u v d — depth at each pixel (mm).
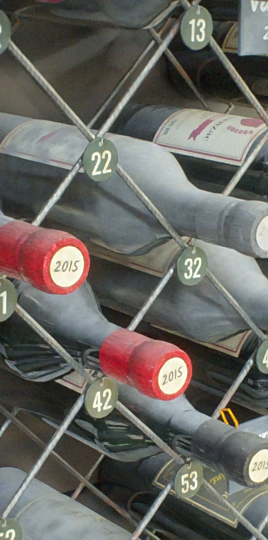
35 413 853
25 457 997
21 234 614
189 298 809
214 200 708
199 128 893
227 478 801
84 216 762
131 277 849
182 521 965
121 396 782
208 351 907
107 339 687
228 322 807
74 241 601
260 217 680
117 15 727
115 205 745
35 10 788
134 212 742
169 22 956
